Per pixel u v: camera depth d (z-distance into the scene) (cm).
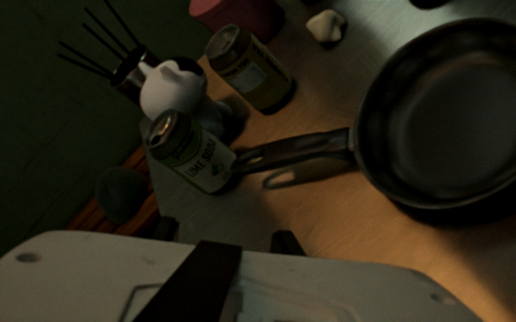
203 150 53.0
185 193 62.8
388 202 40.7
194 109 58.2
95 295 6.5
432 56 44.5
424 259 35.0
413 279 9.4
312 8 69.1
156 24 134.9
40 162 142.7
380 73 45.2
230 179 55.9
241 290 7.9
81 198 155.0
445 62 43.9
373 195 42.3
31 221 152.1
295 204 48.3
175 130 51.0
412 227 37.5
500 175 33.7
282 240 16.3
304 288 8.1
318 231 44.1
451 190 36.3
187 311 5.4
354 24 59.6
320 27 59.3
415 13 52.8
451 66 43.5
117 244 9.2
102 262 8.0
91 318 5.7
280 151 46.5
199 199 59.9
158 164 72.4
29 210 149.7
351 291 8.3
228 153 56.1
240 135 62.1
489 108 38.0
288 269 9.1
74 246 8.6
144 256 8.7
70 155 145.6
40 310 5.6
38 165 143.0
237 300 7.4
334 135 44.3
